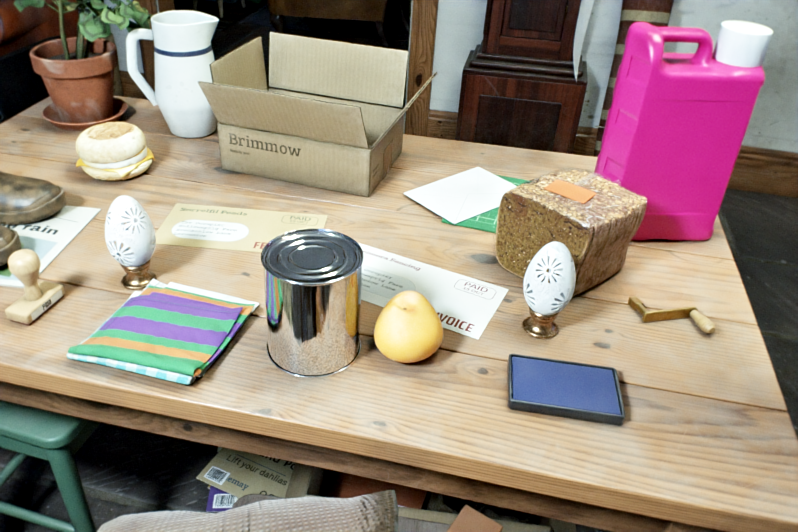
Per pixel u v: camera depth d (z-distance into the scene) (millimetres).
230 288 828
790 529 585
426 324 705
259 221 960
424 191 1050
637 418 677
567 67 2500
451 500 1274
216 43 4193
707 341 781
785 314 2108
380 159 1053
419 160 1154
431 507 1266
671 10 2529
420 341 698
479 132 2649
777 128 2662
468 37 2741
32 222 920
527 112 2567
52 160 1098
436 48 2792
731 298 853
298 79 1169
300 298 649
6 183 911
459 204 1019
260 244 911
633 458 635
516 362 720
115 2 1190
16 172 1057
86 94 1168
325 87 1160
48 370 700
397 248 919
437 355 741
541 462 626
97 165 1023
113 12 1148
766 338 2007
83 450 1567
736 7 2473
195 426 775
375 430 649
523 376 703
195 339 728
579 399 679
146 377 697
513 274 878
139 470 1527
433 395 690
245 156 1066
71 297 802
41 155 1109
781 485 614
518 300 831
